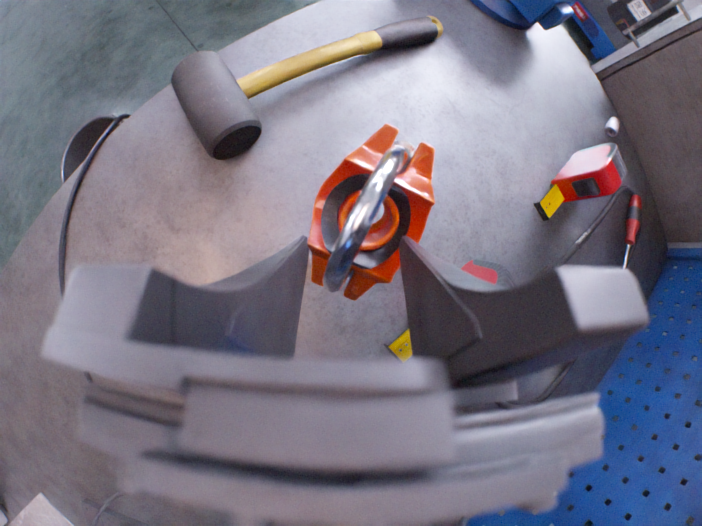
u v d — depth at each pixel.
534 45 0.318
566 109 0.329
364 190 0.102
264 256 0.262
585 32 1.344
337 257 0.108
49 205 0.211
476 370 0.061
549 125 0.321
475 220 0.300
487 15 0.301
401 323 0.288
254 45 0.249
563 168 0.311
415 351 0.119
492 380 0.072
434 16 0.286
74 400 0.222
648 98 0.311
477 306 0.061
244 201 0.256
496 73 0.303
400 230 0.151
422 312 0.107
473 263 0.274
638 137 0.384
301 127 0.263
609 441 0.269
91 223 0.225
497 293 0.052
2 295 0.195
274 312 0.093
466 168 0.297
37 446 0.203
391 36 0.249
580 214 0.334
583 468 0.268
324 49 0.234
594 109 0.344
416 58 0.283
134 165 0.233
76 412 0.222
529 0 0.248
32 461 0.198
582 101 0.338
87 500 0.214
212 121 0.197
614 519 0.174
